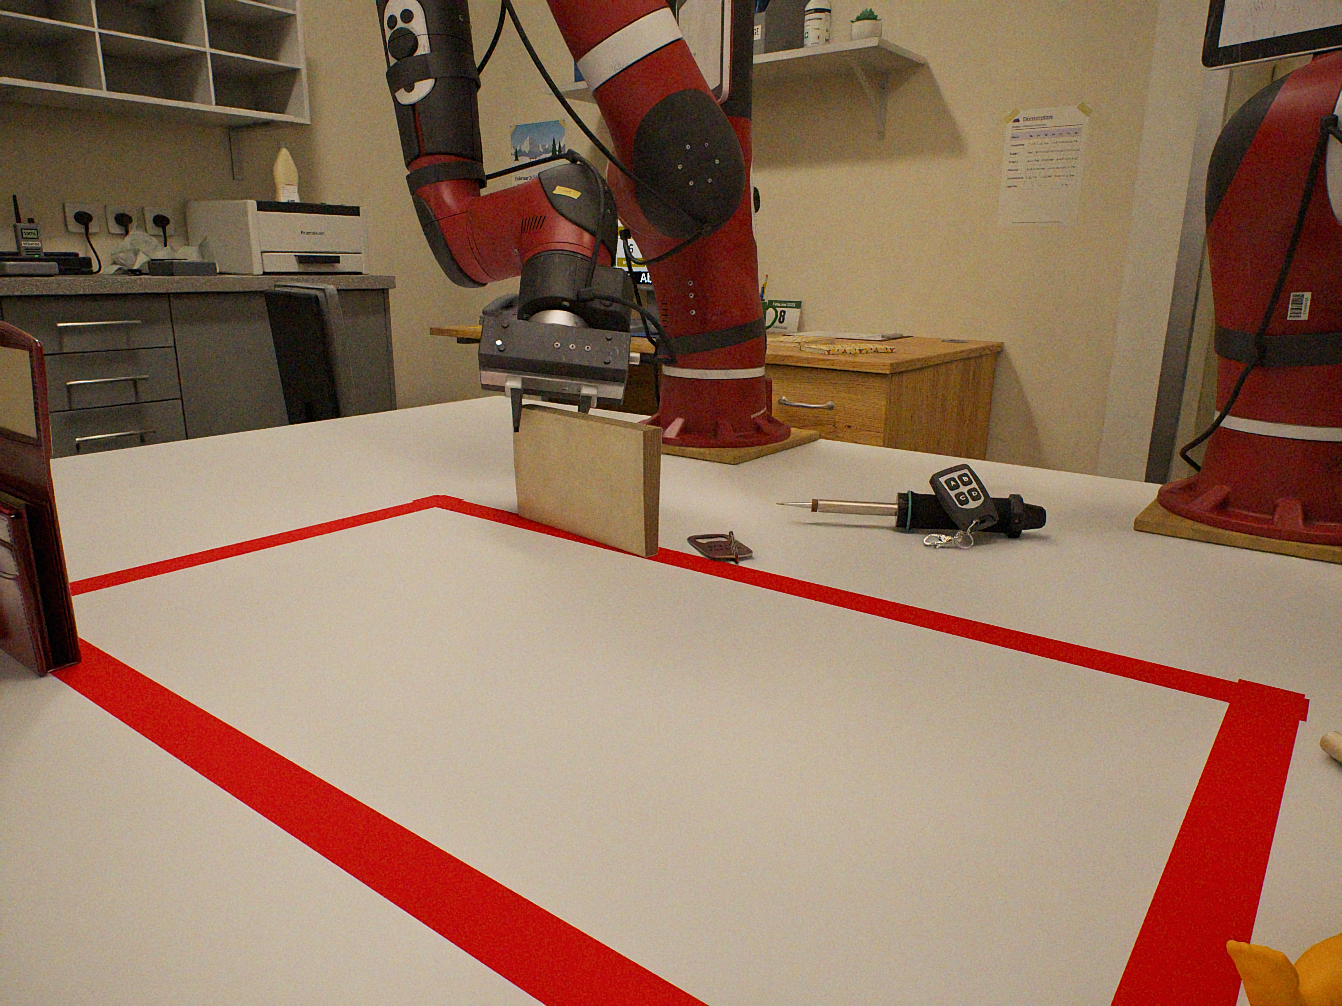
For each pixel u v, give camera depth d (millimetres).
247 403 2665
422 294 3688
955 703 507
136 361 2409
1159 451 2123
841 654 569
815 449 1197
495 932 330
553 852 376
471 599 656
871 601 658
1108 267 2383
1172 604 658
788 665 553
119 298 2352
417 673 537
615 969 314
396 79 922
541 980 308
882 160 2696
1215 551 782
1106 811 407
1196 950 324
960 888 356
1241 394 813
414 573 709
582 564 734
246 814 400
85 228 2682
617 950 322
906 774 436
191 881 356
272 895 349
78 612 625
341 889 352
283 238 2750
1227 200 758
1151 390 2109
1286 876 365
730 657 563
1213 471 847
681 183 918
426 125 919
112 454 1128
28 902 344
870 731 475
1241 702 510
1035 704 506
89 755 446
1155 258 2051
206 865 366
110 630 595
